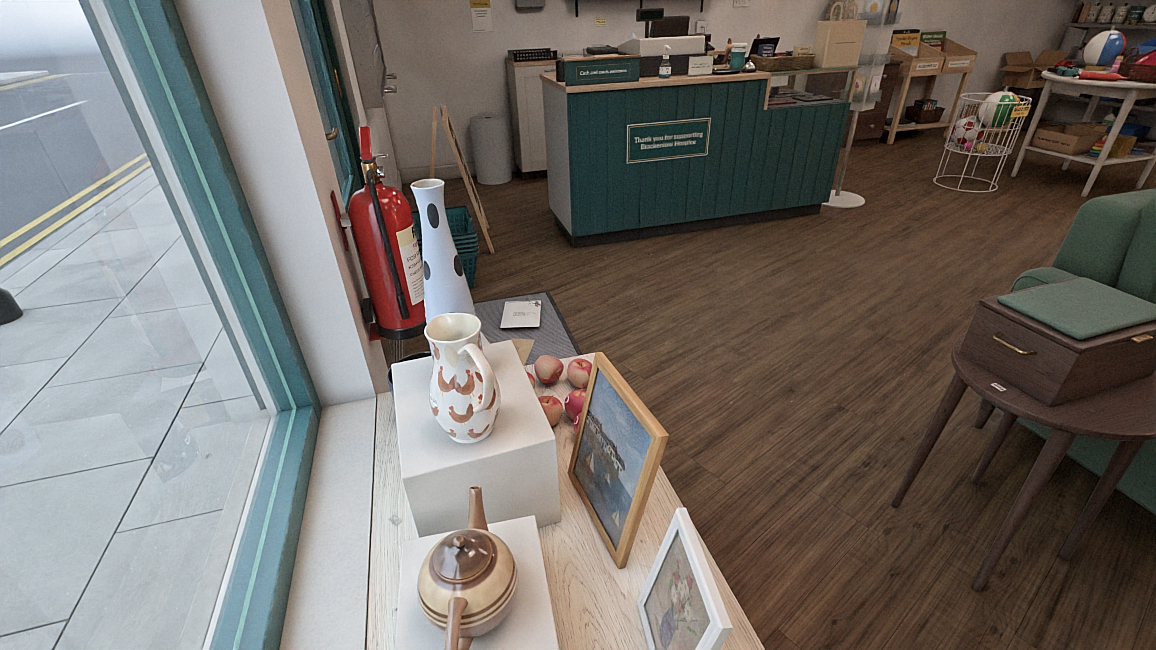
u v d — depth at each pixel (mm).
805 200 3568
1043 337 1115
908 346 2316
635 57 2800
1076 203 3748
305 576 957
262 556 929
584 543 1005
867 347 2318
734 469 1747
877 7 3248
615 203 3188
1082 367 1088
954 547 1485
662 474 1144
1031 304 1175
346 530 1038
